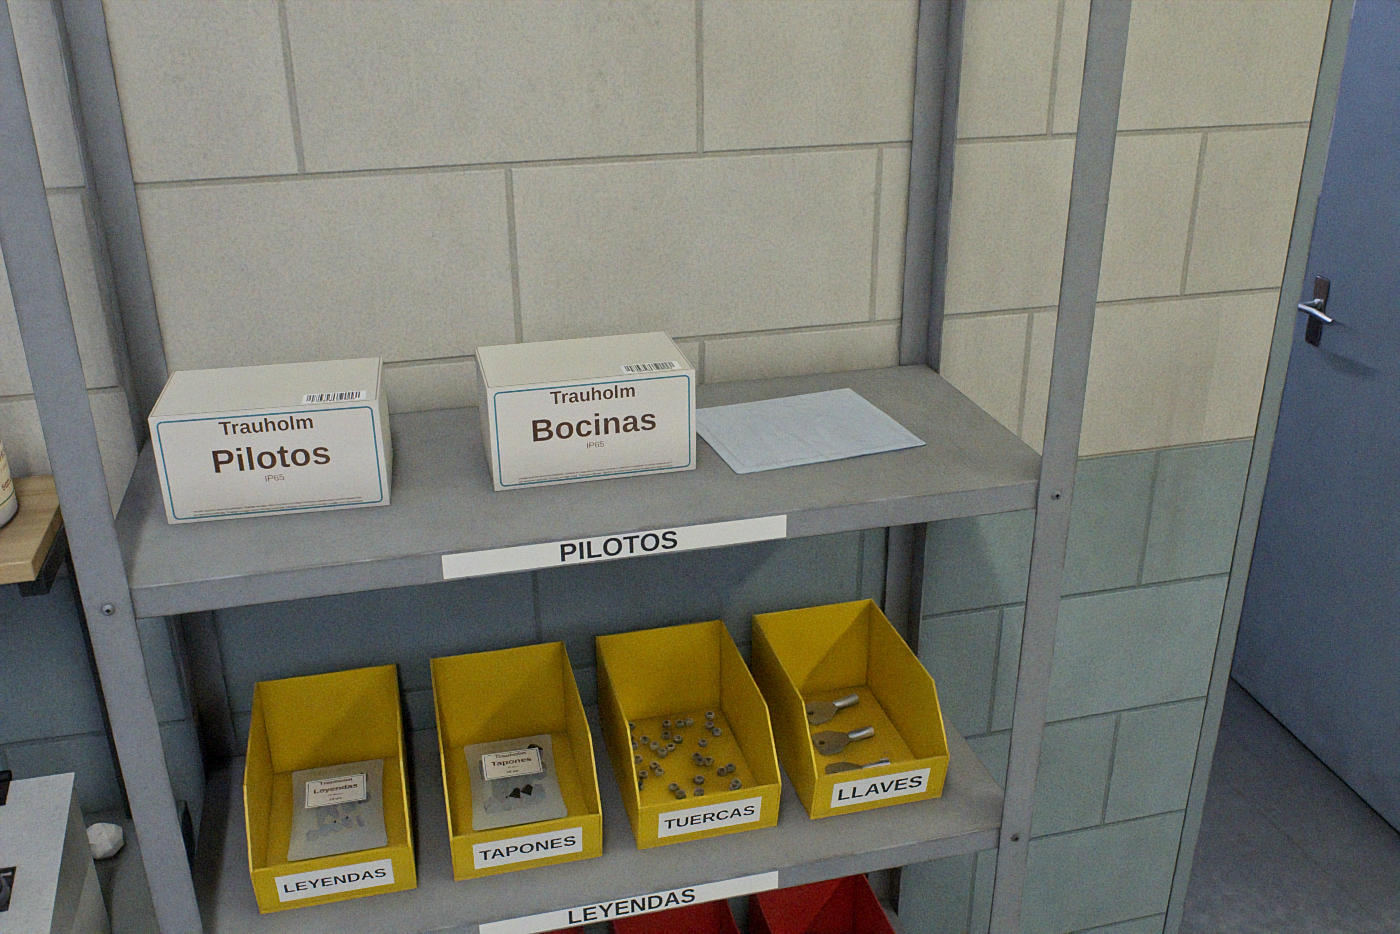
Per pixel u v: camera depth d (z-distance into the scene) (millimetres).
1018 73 1378
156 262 1237
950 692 1692
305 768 1430
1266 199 1516
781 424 1304
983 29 1349
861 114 1353
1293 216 1537
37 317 905
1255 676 3177
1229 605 1754
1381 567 2703
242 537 1084
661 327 1392
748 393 1393
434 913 1229
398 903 1242
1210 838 2724
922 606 1576
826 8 1300
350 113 1228
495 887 1262
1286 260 1558
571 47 1254
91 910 1211
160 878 1110
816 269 1410
